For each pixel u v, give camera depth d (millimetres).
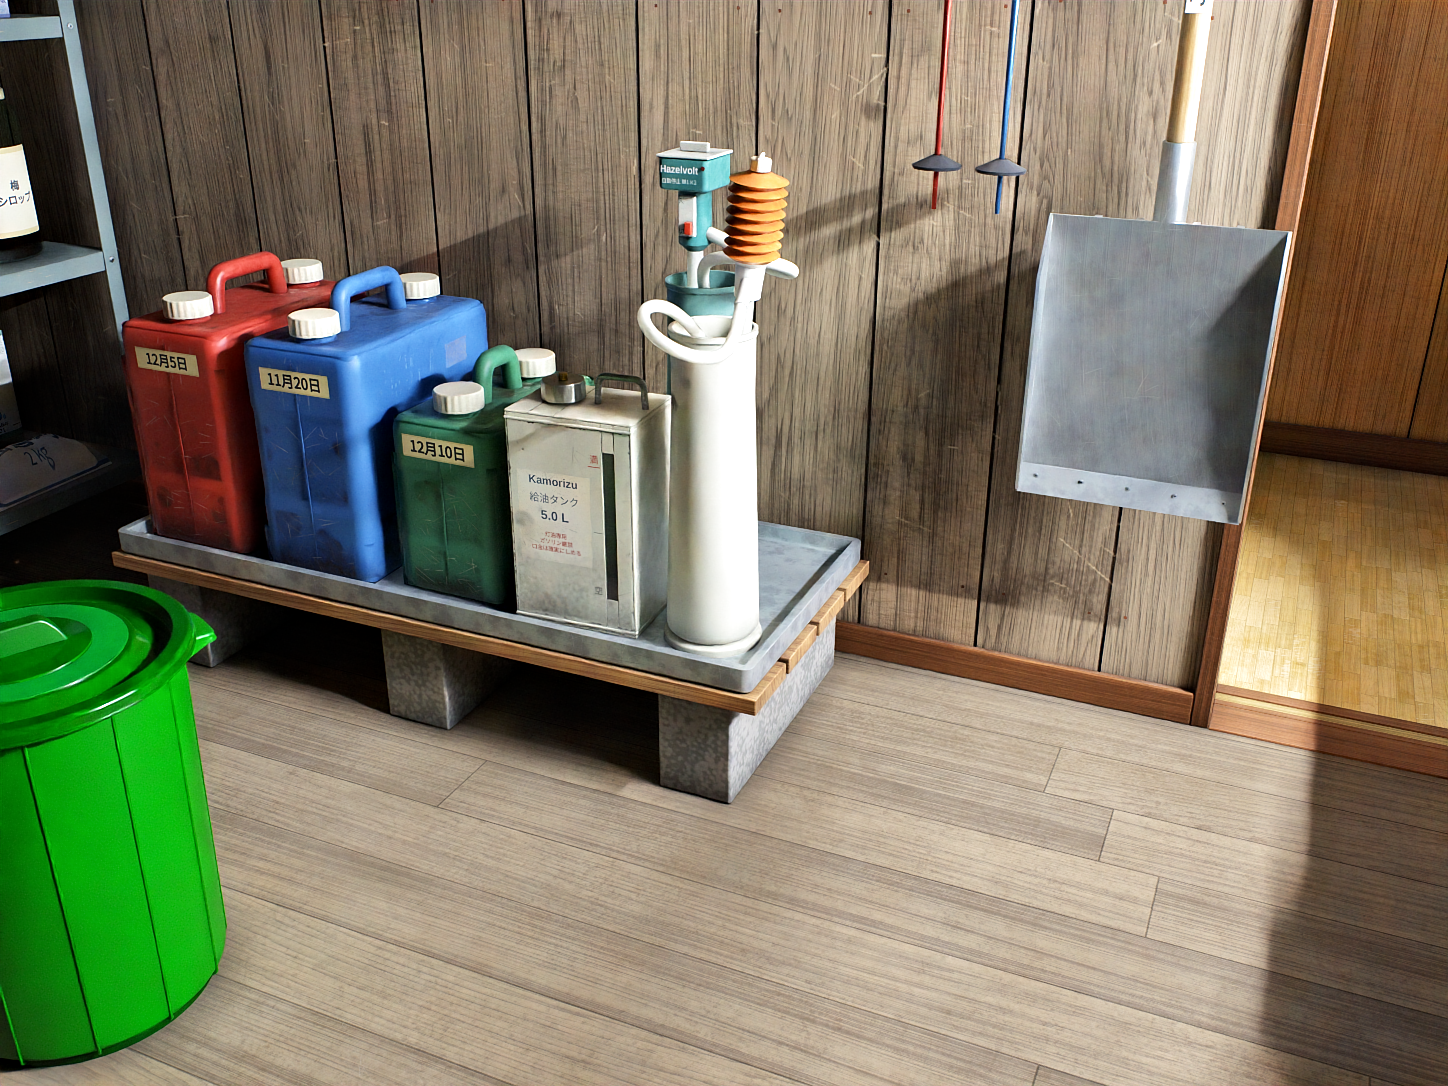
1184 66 1572
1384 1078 1334
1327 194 2764
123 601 1424
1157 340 1694
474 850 1667
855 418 1990
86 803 1238
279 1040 1376
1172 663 1929
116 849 1275
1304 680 2061
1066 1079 1332
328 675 2065
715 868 1636
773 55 1838
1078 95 1697
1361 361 2856
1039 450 1781
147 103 2317
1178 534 1855
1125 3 1636
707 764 1747
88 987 1305
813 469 2051
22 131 2461
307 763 1843
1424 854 1665
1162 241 1654
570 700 1999
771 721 1856
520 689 2028
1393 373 2839
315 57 2142
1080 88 1693
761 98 1867
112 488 2705
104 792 1247
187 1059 1352
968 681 2055
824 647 2033
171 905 1350
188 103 2280
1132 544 1888
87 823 1245
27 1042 1314
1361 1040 1381
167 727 1304
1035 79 1711
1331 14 1541
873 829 1709
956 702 1998
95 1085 1320
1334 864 1647
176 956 1370
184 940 1378
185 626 1342
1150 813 1743
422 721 1934
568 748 1880
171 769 1319
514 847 1673
